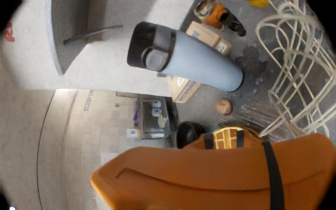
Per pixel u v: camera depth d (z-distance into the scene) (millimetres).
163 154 86
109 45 372
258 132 152
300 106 72
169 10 278
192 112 397
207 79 171
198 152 73
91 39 313
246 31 160
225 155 58
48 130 941
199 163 61
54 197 602
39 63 249
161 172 63
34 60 209
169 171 62
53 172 851
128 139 2055
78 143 1560
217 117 282
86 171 1381
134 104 2509
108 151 1765
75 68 410
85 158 1495
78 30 201
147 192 50
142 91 716
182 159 71
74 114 1778
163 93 773
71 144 1476
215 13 159
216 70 154
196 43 127
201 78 168
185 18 303
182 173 57
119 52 421
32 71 247
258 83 163
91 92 2205
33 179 345
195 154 72
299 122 74
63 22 107
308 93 52
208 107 319
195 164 61
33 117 593
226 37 227
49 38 96
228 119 245
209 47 140
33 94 566
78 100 1960
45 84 387
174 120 2360
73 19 140
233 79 177
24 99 404
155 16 297
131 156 96
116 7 225
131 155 98
